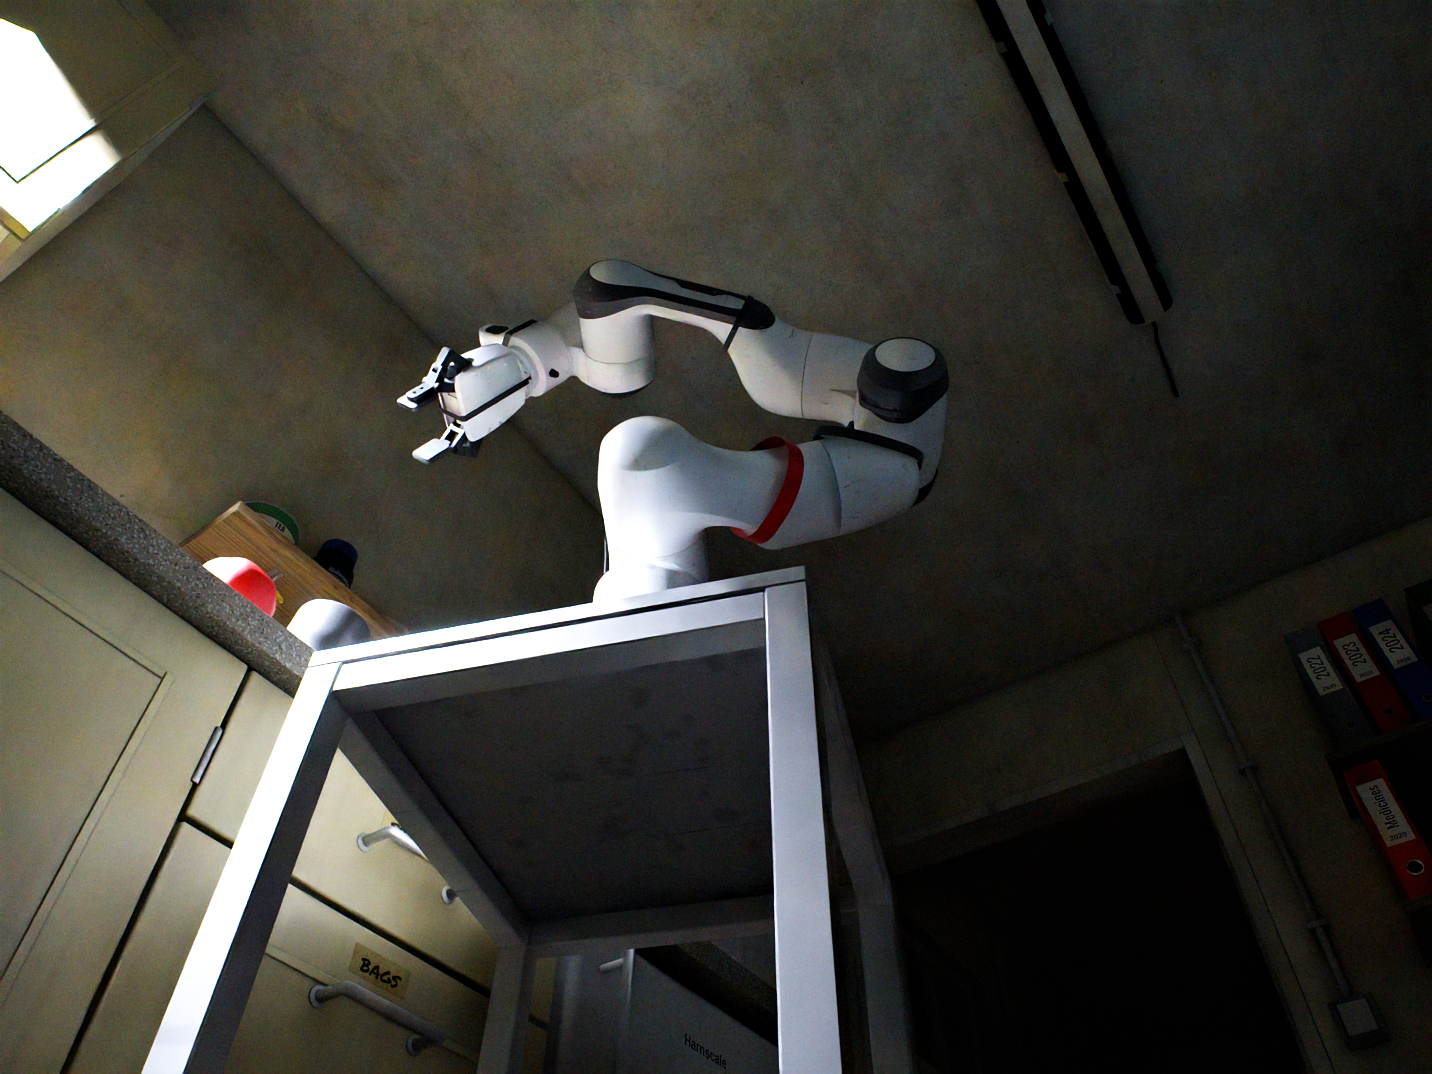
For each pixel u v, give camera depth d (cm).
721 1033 125.4
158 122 150.8
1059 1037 433.2
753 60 204.2
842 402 123.2
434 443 126.7
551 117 212.3
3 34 131.1
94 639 78.1
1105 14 196.8
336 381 209.6
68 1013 64.9
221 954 56.5
